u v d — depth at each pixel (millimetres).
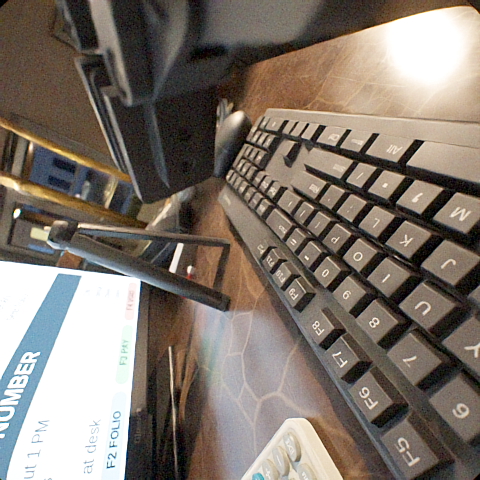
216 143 370
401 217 115
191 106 62
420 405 89
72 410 232
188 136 70
